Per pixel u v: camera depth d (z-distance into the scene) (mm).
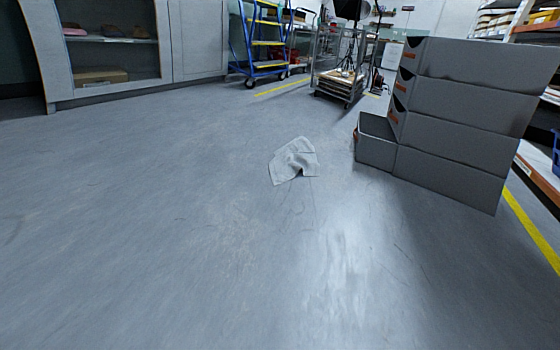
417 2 3670
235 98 1392
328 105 1494
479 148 714
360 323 443
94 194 645
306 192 684
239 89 1582
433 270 549
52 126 949
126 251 516
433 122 739
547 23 1062
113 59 1374
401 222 643
